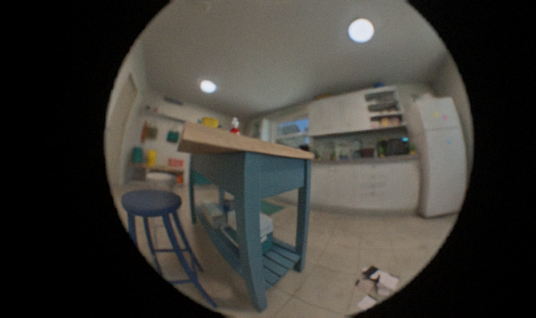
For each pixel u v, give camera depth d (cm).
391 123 145.3
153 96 147.3
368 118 161.4
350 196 138.0
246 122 428.3
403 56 87.0
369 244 63.6
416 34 43.3
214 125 45.3
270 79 195.4
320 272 45.1
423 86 113.0
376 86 160.8
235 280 33.0
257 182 31.9
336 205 145.8
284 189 45.8
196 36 79.0
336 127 194.3
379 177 120.0
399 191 98.2
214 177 46.6
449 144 51.2
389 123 159.2
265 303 18.3
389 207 100.6
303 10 69.1
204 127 19.6
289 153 46.1
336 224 116.6
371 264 39.6
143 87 102.8
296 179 54.7
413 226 58.3
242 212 26.9
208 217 73.0
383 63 117.2
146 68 80.0
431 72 78.8
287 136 304.1
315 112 224.7
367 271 33.5
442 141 59.5
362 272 34.5
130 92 65.6
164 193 30.2
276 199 218.1
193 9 41.1
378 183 118.6
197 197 163.6
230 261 36.7
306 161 63.1
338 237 87.7
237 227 27.6
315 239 89.6
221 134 23.0
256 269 23.3
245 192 27.8
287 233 102.8
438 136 64.2
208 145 22.3
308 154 62.0
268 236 55.0
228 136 24.6
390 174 110.9
